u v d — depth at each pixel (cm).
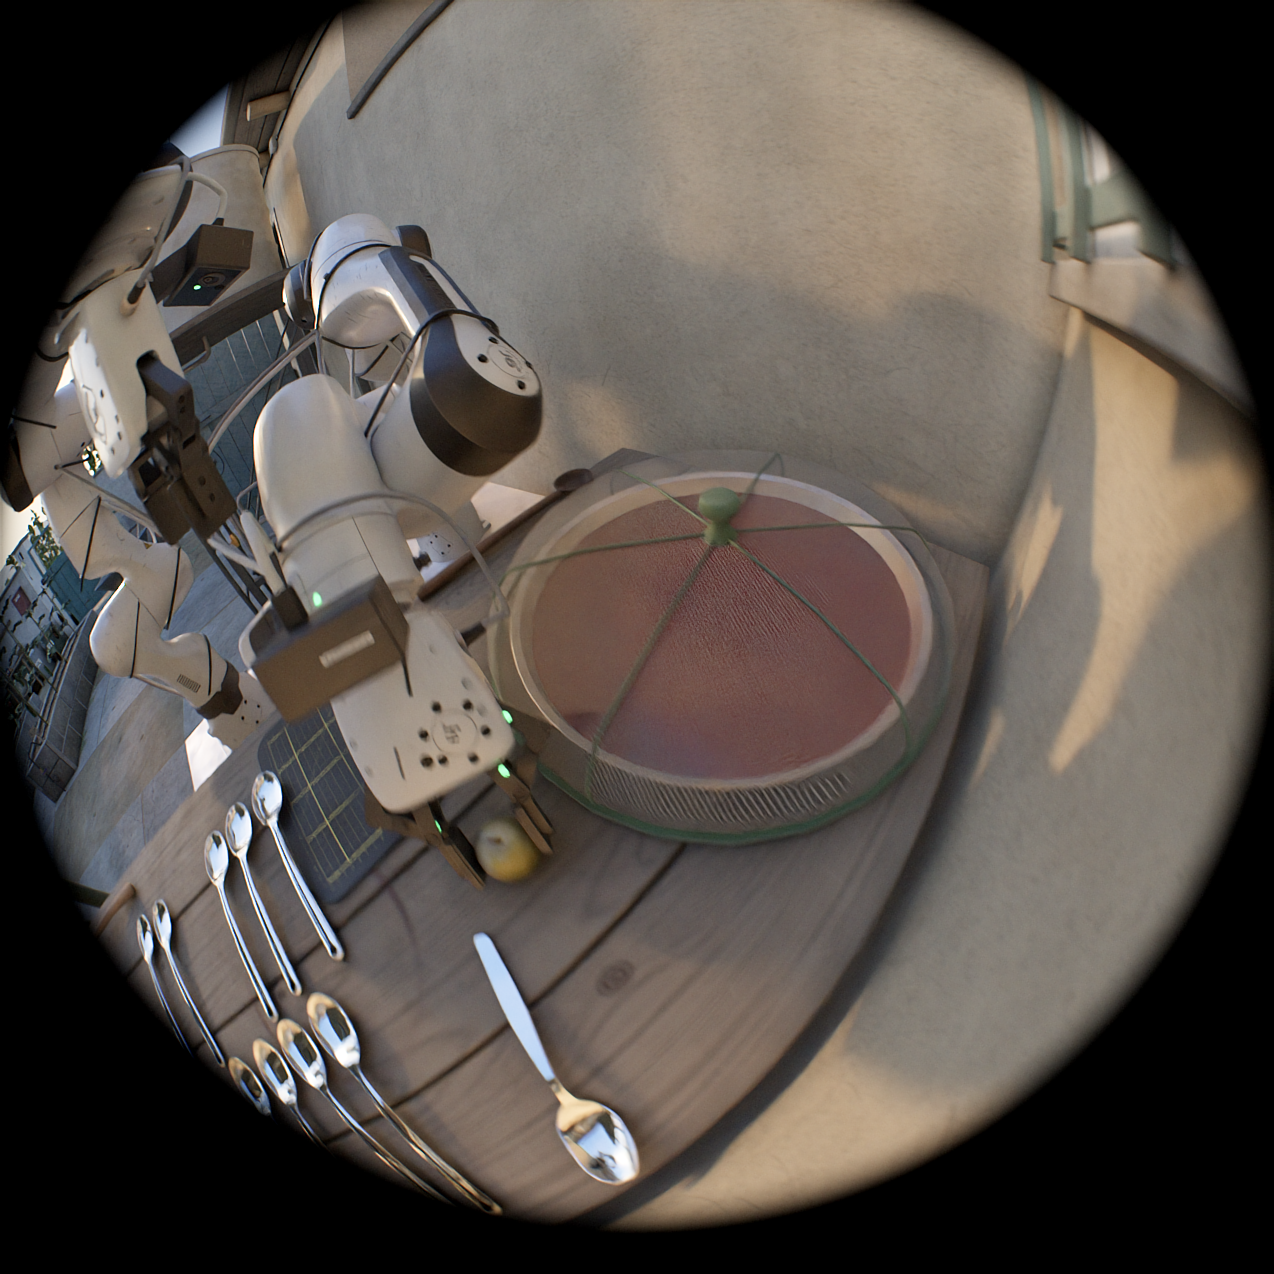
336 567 20.2
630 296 58.6
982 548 45.9
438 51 32.4
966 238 25.5
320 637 14.0
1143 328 5.5
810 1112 8.5
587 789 26.3
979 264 26.5
